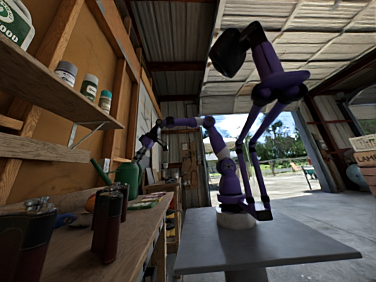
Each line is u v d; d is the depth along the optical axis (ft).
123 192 1.373
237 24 6.350
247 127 0.871
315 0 5.713
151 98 8.187
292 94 0.589
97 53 3.494
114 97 4.050
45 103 1.652
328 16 6.402
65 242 0.978
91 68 3.212
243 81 10.636
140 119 5.928
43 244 0.497
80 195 2.223
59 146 1.907
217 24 6.145
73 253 0.818
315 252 0.881
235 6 5.675
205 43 9.231
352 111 14.462
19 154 1.433
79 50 2.851
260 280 1.160
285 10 5.993
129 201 2.347
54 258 0.783
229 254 0.941
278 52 8.149
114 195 0.796
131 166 2.658
